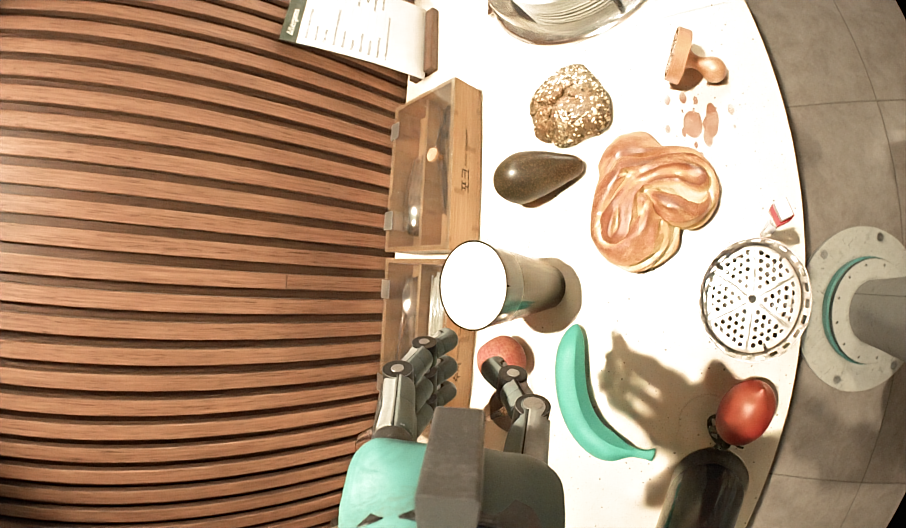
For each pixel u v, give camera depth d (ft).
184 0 1.269
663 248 0.894
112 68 1.121
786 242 0.632
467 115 1.608
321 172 1.896
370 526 0.246
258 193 1.708
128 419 1.203
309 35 1.659
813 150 1.766
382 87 2.154
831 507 1.009
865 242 1.275
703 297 0.684
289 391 1.773
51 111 0.933
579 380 1.093
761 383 0.574
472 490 0.194
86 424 1.019
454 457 0.226
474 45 1.757
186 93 1.371
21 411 0.798
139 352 1.250
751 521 1.728
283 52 1.696
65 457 0.896
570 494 1.104
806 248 1.887
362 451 0.333
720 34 0.739
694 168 0.798
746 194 0.741
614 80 1.111
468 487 0.197
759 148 0.694
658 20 0.927
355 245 2.042
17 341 0.820
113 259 1.218
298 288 1.811
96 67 1.059
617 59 1.092
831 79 1.430
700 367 0.824
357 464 0.320
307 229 1.844
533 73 1.431
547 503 0.271
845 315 1.311
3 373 0.739
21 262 0.859
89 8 0.918
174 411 1.335
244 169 1.606
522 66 1.483
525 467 0.297
